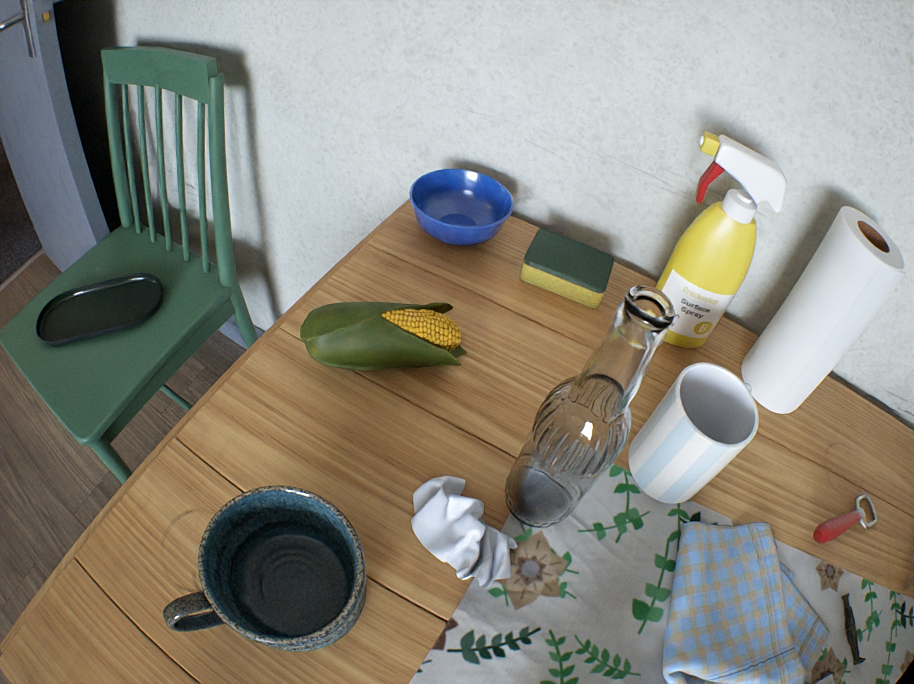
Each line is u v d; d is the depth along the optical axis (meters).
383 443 0.425
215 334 1.400
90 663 0.254
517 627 0.330
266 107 0.762
